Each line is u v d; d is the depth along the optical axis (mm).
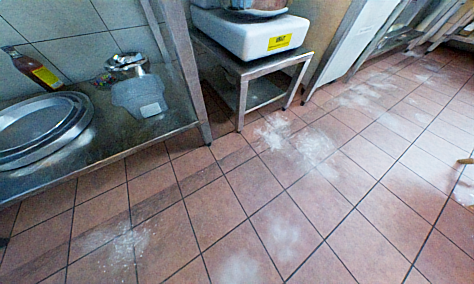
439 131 758
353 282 396
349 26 531
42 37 544
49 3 499
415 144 703
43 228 475
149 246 447
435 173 604
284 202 532
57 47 583
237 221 492
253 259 428
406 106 892
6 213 502
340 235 466
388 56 1382
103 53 674
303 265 419
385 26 764
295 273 408
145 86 651
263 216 502
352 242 454
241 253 437
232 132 751
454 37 1239
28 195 358
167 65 785
